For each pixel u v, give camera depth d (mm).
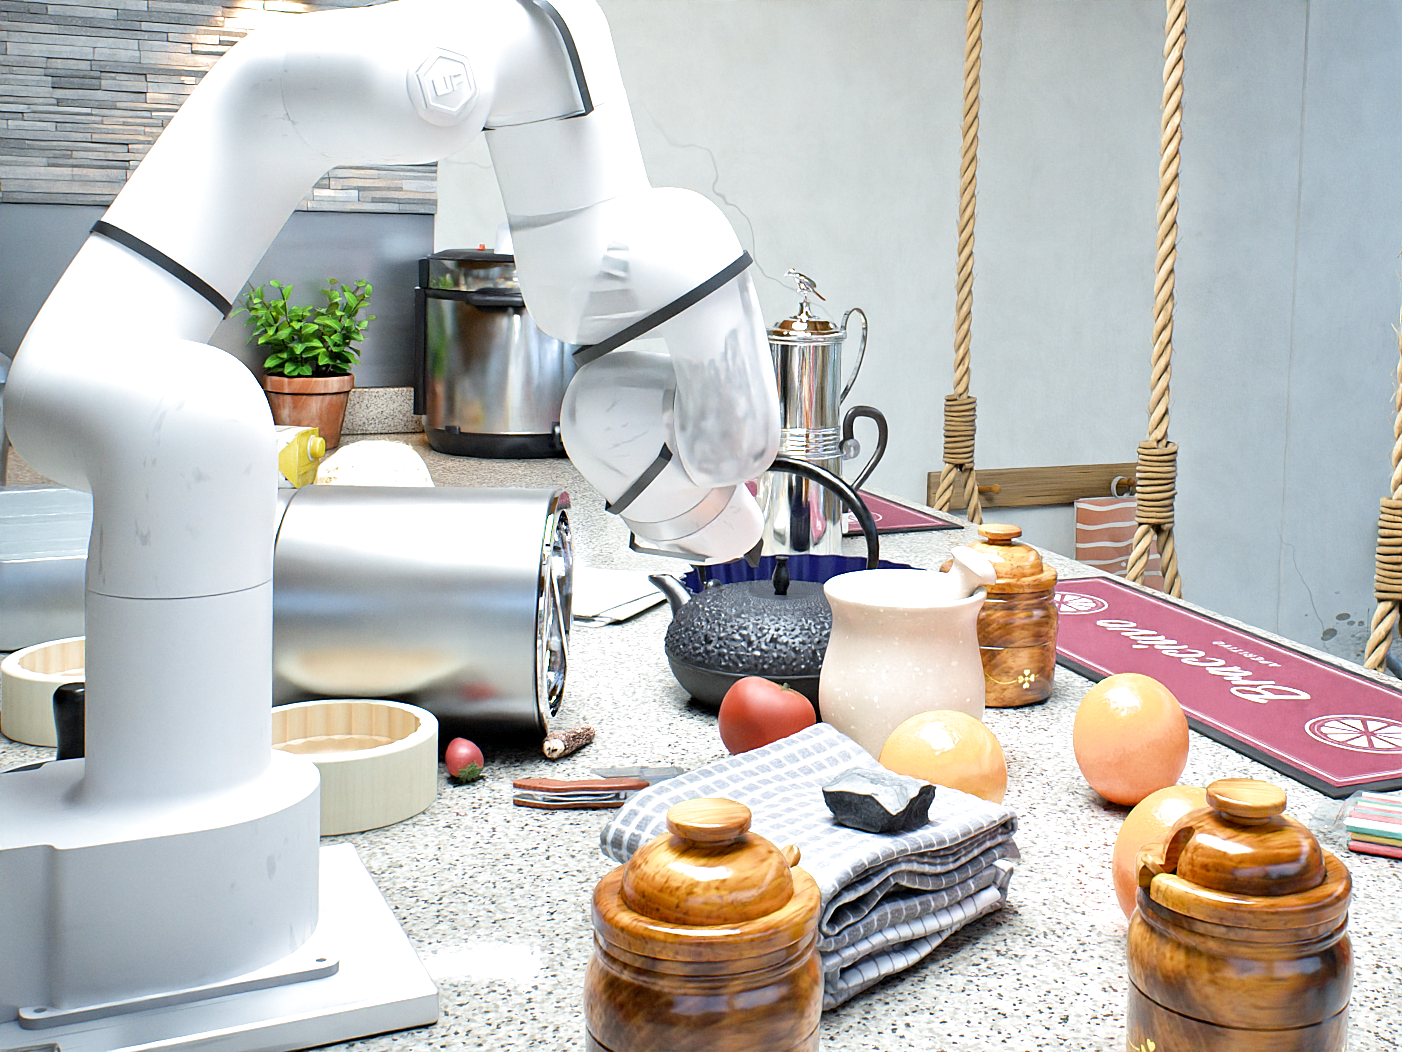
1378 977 846
